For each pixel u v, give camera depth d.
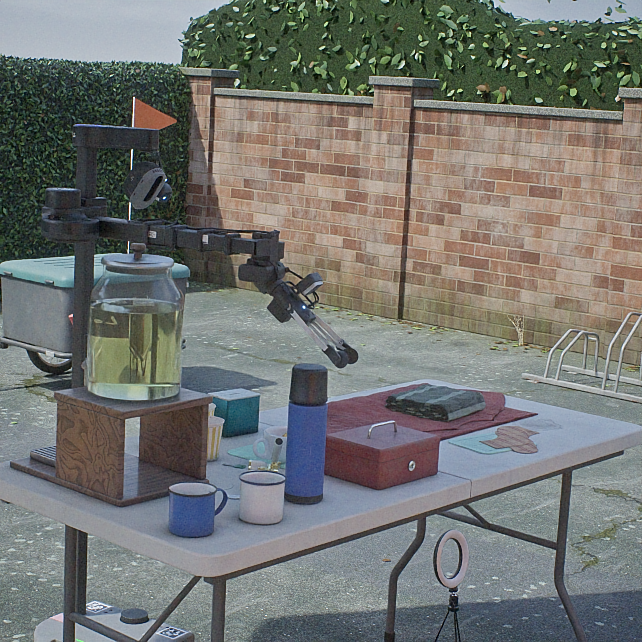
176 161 10.540
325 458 2.900
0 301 9.326
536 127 8.592
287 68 10.623
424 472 2.917
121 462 2.611
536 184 8.630
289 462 2.695
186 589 2.836
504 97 9.280
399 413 3.439
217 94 10.397
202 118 10.502
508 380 7.616
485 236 8.921
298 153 9.936
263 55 10.789
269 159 10.131
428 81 9.233
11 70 9.390
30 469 2.793
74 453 2.692
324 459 2.710
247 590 4.273
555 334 8.636
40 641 3.421
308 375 2.654
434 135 9.119
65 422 2.702
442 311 9.205
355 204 9.624
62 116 9.721
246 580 4.358
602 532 5.027
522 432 3.342
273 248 3.126
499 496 5.411
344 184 9.674
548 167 8.561
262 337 8.513
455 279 9.111
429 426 3.337
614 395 7.292
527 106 8.598
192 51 11.240
